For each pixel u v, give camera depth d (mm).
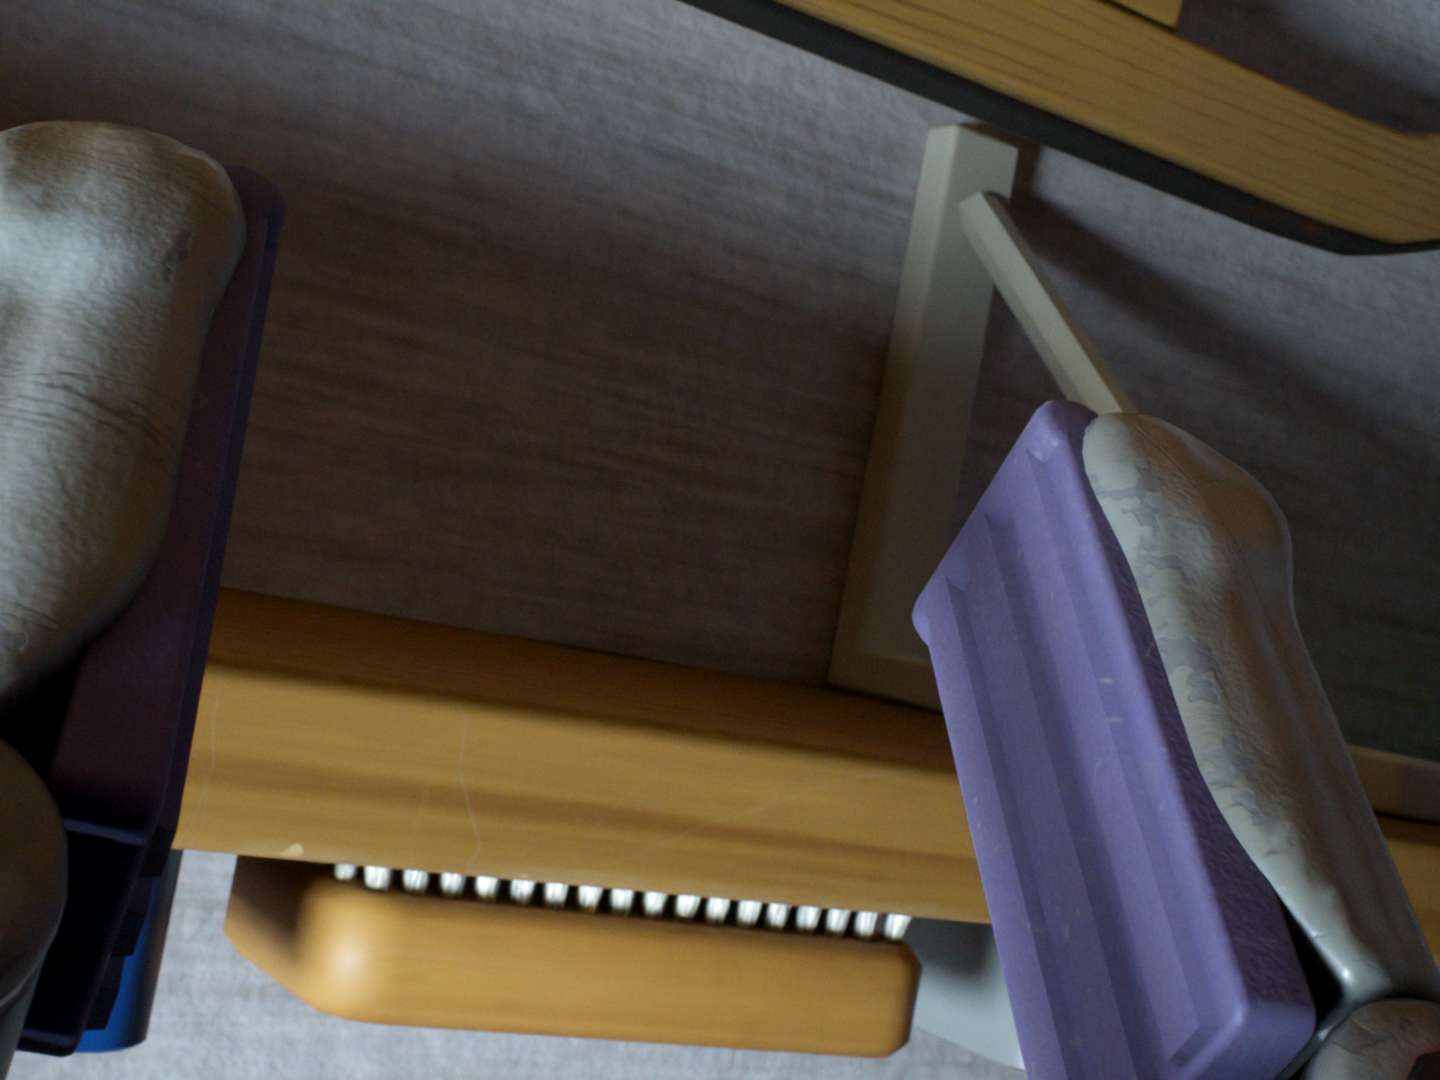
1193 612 96
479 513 500
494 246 497
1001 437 591
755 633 548
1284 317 653
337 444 478
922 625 112
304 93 468
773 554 550
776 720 342
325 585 479
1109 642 95
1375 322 677
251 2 459
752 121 536
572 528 515
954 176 559
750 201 537
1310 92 652
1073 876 92
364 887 350
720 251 533
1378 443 683
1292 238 594
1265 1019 81
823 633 561
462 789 262
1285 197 565
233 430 84
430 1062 504
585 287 512
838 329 556
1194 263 629
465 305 494
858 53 487
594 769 273
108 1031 307
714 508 538
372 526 485
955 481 567
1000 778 101
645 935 367
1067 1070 90
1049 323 528
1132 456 102
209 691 243
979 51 498
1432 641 706
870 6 478
